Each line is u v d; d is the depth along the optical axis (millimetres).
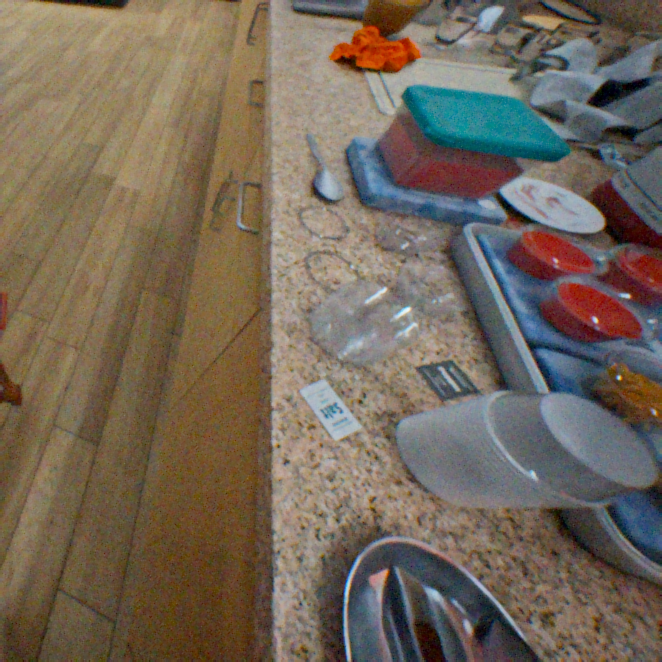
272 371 322
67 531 910
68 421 1084
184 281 1423
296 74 725
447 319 354
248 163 835
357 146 512
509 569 233
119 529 912
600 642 211
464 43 824
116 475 990
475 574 231
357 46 778
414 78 699
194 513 509
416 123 413
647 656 208
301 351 333
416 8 753
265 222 474
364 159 488
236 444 423
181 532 547
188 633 409
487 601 211
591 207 440
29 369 1191
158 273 1451
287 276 390
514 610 220
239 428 428
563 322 305
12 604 824
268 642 217
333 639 213
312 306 365
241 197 639
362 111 624
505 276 351
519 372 300
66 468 1002
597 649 210
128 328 1288
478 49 800
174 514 619
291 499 259
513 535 244
